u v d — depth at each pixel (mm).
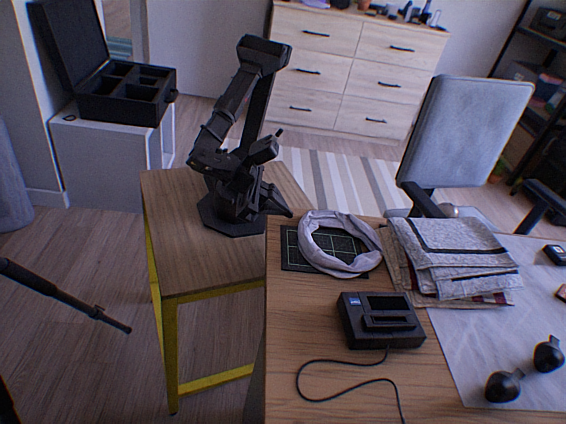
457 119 1254
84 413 1105
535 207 1350
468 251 757
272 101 2654
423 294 699
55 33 1380
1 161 1412
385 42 2405
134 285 1494
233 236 914
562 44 2390
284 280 690
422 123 1229
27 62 1345
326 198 2193
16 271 730
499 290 713
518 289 726
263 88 844
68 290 1425
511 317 710
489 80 1201
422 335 601
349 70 2519
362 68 2511
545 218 2446
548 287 796
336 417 510
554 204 1262
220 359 1310
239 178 664
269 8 2763
